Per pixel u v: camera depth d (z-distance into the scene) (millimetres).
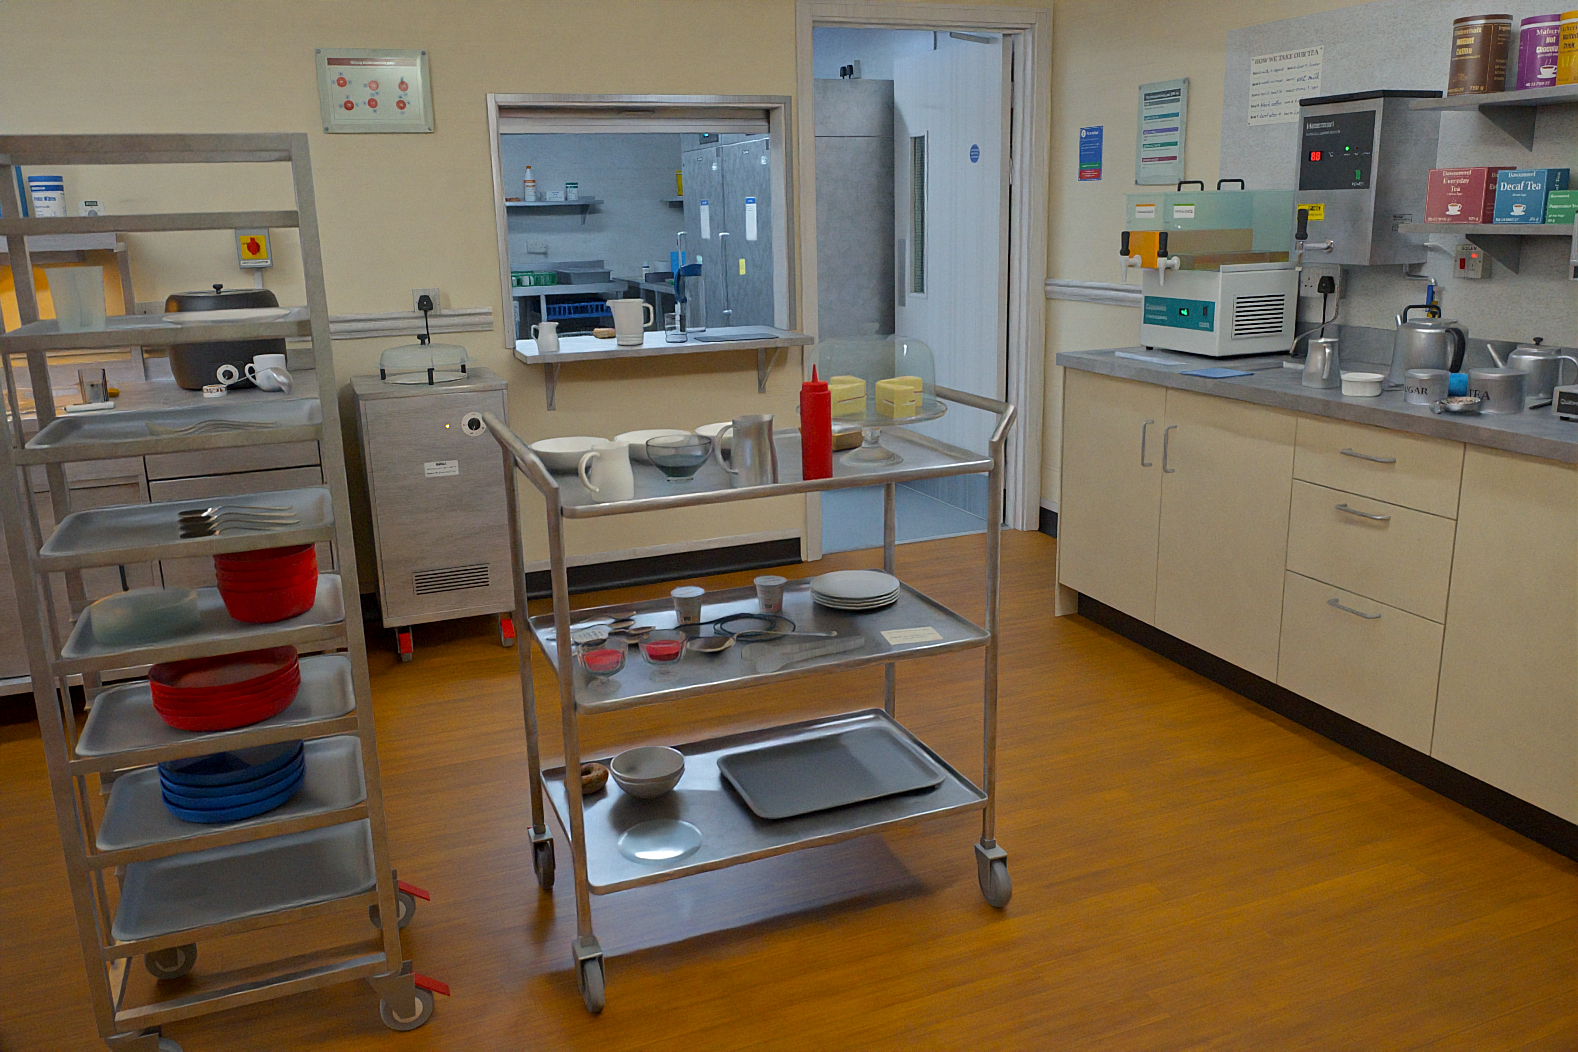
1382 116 3144
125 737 1951
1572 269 2501
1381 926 2336
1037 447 5140
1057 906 2434
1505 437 2470
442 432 3730
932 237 5531
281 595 1973
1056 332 4985
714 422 4605
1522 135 2968
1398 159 3194
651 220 9236
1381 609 2844
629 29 4181
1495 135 3077
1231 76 3908
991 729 2373
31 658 1753
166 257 3808
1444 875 2504
